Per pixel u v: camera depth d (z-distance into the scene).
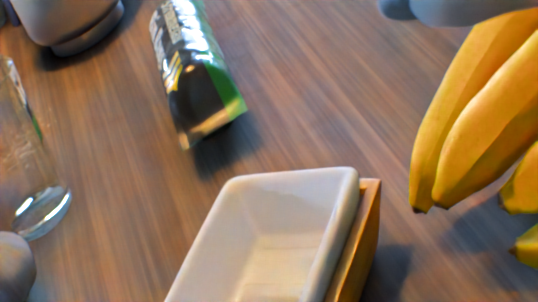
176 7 0.729
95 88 0.816
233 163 0.638
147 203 0.648
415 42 0.649
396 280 0.491
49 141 0.781
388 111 0.604
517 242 0.444
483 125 0.433
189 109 0.643
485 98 0.436
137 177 0.678
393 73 0.633
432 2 0.059
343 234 0.472
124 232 0.634
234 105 0.640
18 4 0.861
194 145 0.676
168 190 0.648
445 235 0.499
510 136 0.430
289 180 0.509
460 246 0.488
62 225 0.675
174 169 0.664
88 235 0.651
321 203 0.502
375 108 0.612
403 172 0.553
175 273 0.577
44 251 0.660
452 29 0.641
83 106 0.801
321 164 0.594
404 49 0.649
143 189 0.663
